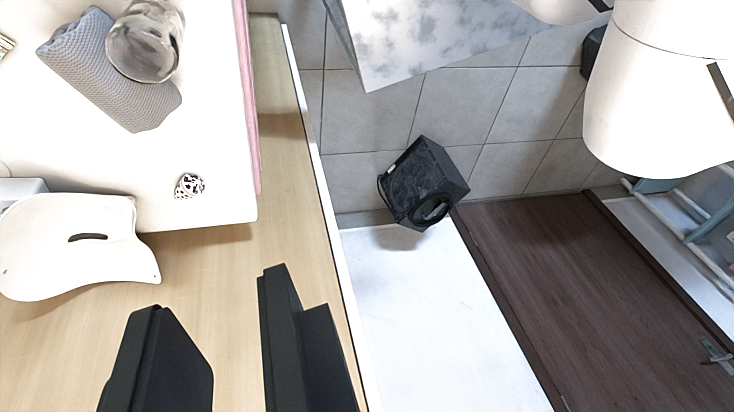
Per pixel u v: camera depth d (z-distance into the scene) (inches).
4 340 16.22
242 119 15.30
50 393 14.98
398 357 57.25
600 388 56.97
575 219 82.85
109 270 18.18
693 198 86.94
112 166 15.45
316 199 24.06
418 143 65.18
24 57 11.90
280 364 2.60
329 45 50.48
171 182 16.70
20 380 15.20
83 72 10.56
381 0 20.34
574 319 64.99
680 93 9.28
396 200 66.91
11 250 14.42
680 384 58.62
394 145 66.04
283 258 20.62
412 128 64.17
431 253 72.11
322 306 3.38
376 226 75.20
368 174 69.78
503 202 84.51
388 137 64.41
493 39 23.57
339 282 20.06
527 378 56.89
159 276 18.57
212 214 18.68
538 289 68.70
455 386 55.04
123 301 17.99
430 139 66.93
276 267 3.42
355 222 75.36
